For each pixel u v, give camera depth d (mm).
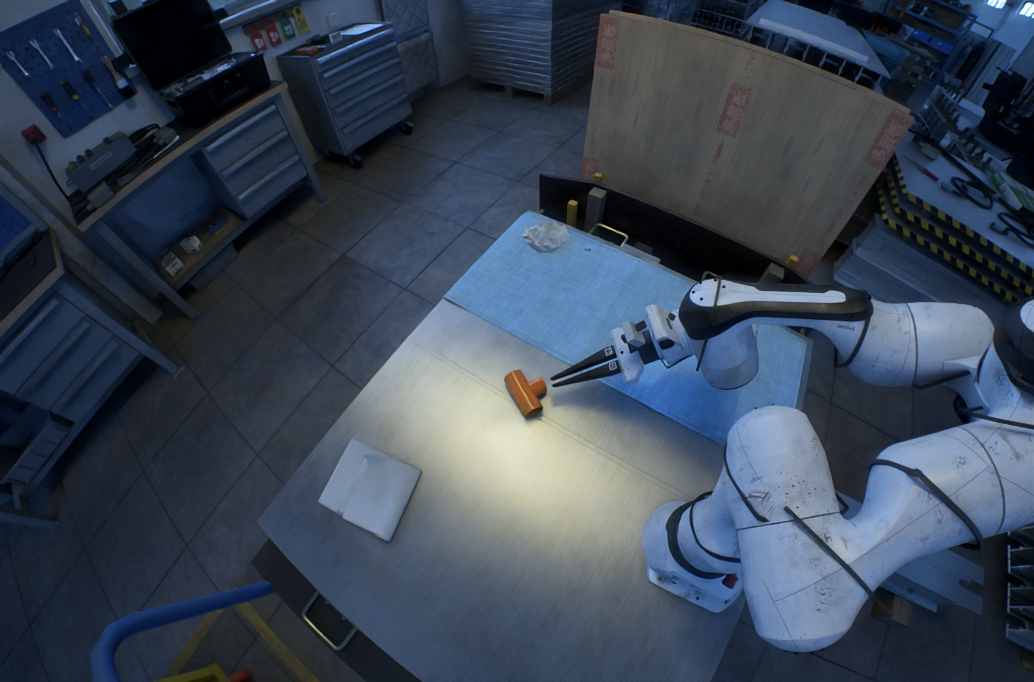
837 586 229
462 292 895
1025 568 748
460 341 828
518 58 2556
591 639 513
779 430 321
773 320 419
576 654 500
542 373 784
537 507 638
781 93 746
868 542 229
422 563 583
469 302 884
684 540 454
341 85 1824
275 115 1570
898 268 1372
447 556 591
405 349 819
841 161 765
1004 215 1091
